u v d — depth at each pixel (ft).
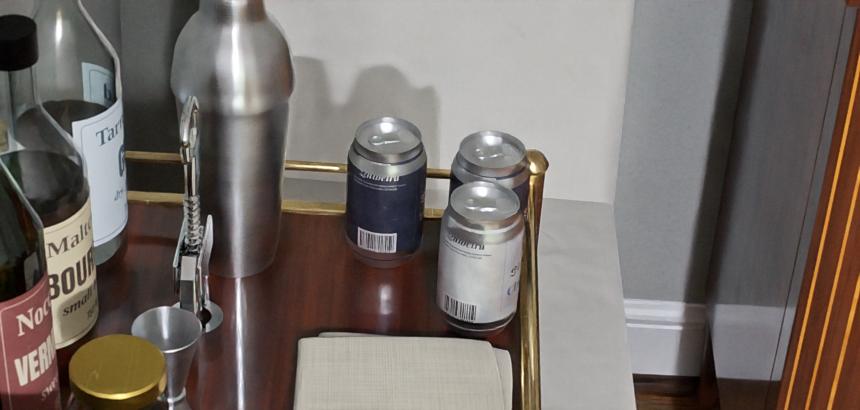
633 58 7.414
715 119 7.570
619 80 6.609
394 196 4.373
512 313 4.314
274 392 4.135
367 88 6.635
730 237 7.407
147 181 7.834
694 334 8.165
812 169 5.887
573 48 6.553
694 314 8.128
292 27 6.572
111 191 4.315
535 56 6.566
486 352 4.209
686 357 8.243
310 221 4.666
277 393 4.133
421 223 4.491
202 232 4.113
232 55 4.083
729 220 7.456
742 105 7.295
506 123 6.658
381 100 6.649
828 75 5.718
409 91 6.632
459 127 6.671
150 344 3.472
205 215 4.352
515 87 6.608
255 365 4.206
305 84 6.643
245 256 4.418
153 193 4.708
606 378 5.940
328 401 4.048
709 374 8.114
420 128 6.680
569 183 6.735
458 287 4.226
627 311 8.126
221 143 4.196
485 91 6.618
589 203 6.745
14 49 3.696
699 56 7.398
